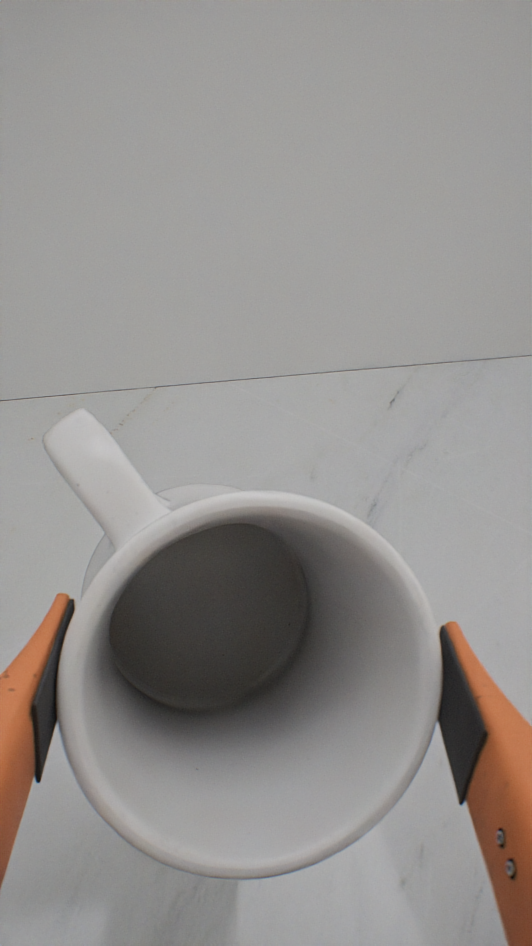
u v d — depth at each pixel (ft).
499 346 2.318
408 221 1.906
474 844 1.267
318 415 2.039
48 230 1.648
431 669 0.585
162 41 1.451
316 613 0.832
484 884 1.222
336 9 1.502
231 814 0.611
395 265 1.990
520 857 0.435
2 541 1.603
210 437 1.921
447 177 1.849
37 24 1.368
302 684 0.799
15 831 0.459
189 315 1.911
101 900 1.136
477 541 1.778
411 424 2.062
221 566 0.924
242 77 1.543
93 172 1.589
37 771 0.509
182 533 0.552
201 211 1.724
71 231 1.666
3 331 1.787
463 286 2.108
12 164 1.529
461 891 1.210
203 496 0.823
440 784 1.337
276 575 0.939
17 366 1.865
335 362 2.166
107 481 0.617
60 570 1.568
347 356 2.164
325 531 0.582
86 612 0.531
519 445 2.056
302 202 1.783
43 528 1.642
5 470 1.751
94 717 0.565
